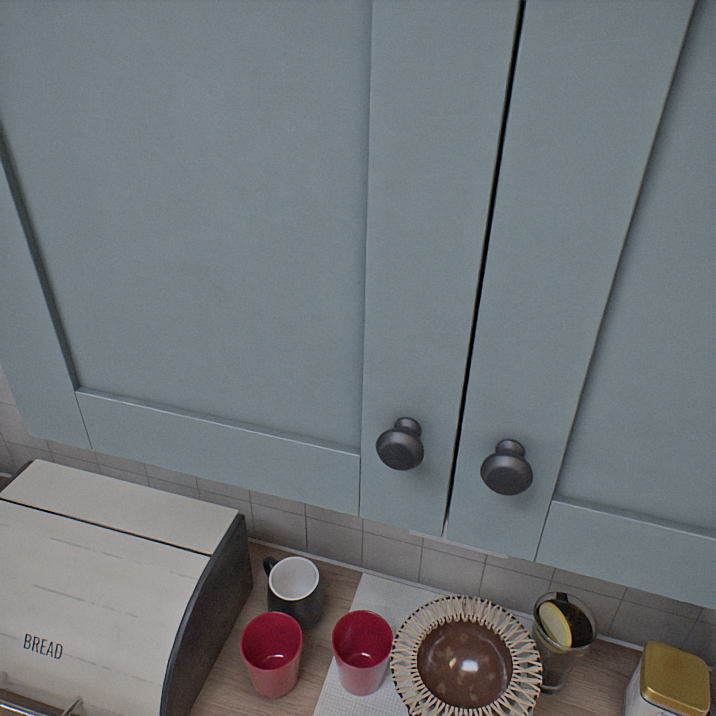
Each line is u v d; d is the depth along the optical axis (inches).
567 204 13.03
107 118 15.46
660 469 16.36
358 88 13.30
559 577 37.21
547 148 12.55
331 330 17.01
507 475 15.93
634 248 13.44
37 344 20.41
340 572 42.29
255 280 16.84
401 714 34.94
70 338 20.26
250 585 40.49
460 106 12.59
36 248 18.47
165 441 21.27
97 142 15.92
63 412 22.01
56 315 19.75
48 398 21.81
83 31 14.42
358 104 13.48
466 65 12.16
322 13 12.71
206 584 33.67
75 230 17.72
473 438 17.22
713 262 13.14
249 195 15.47
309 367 17.97
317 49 13.11
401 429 16.68
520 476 15.86
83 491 38.21
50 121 15.99
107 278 18.37
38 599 34.03
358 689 34.96
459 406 16.77
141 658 32.30
